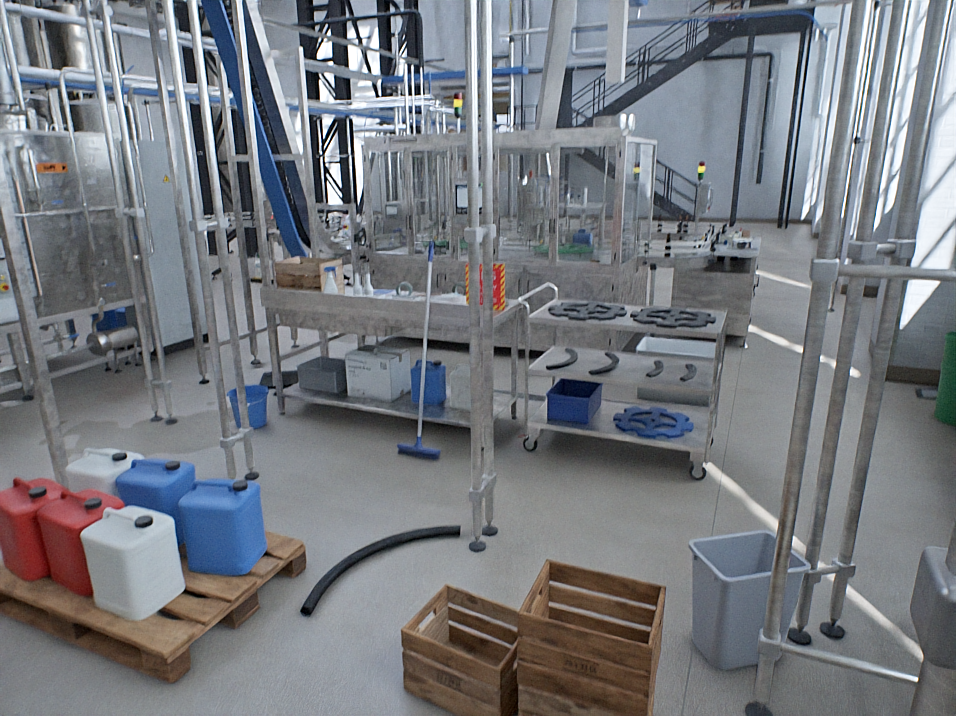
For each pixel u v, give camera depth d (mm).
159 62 4982
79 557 2619
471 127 2631
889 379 5543
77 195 5571
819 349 1825
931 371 5399
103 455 3116
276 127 5507
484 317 3016
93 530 2525
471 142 2648
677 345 5353
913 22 7999
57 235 5450
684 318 3884
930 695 445
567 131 5491
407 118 7395
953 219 5057
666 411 4310
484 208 2867
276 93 5342
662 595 2017
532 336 6167
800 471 1936
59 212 5355
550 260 5867
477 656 2502
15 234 3245
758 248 6709
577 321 3876
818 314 1795
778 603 2073
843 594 2546
